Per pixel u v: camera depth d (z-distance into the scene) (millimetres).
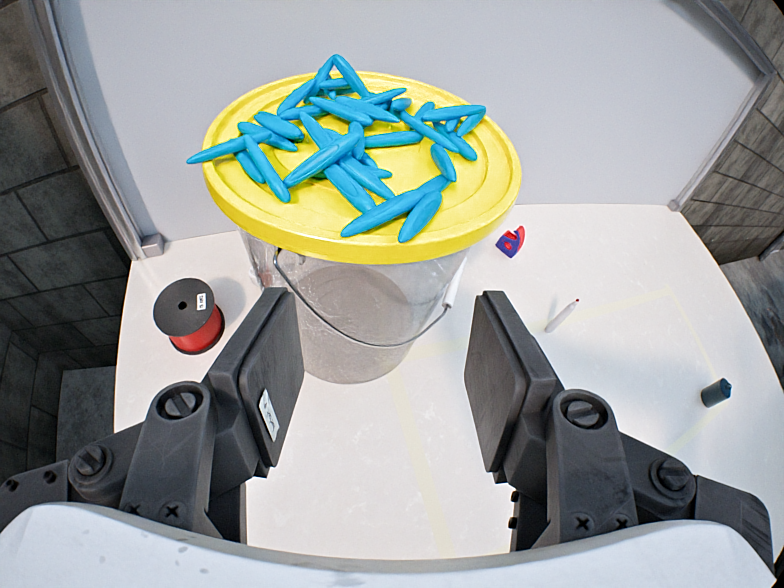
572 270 787
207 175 255
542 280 753
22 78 330
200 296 537
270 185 251
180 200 608
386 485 482
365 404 552
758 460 515
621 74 570
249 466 62
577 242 851
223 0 338
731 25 389
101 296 904
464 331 653
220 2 339
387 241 235
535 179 826
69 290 830
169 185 570
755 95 588
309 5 384
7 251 610
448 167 276
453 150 307
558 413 52
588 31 477
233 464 58
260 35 403
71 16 249
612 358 658
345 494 467
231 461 58
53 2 210
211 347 565
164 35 347
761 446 540
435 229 260
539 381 56
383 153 319
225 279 650
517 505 59
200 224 675
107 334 1077
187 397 55
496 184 306
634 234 929
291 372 90
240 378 60
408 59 500
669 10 413
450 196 295
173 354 548
